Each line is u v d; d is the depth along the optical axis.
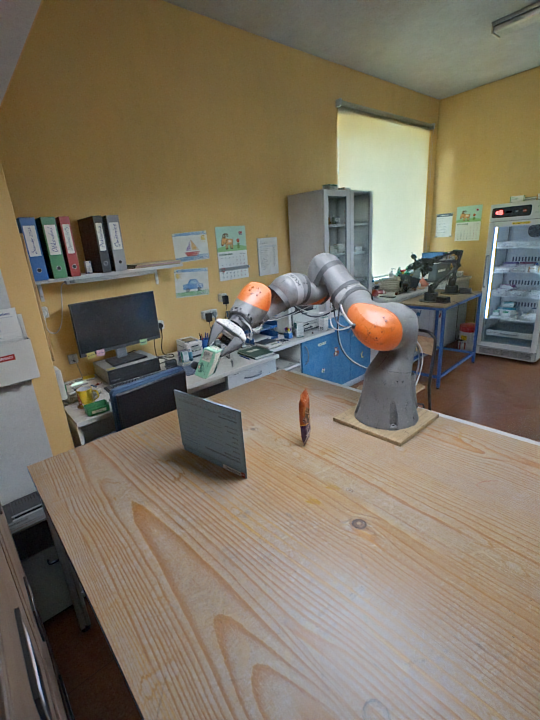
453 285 3.955
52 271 1.994
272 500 1.072
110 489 1.175
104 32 2.178
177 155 2.602
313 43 3.012
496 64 3.729
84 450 1.418
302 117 3.261
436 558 0.841
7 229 1.472
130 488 1.173
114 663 1.442
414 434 1.337
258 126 2.986
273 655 0.672
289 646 0.684
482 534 0.896
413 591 0.769
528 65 3.827
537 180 4.104
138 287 2.607
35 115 2.042
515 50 3.462
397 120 4.129
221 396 1.818
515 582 0.773
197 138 2.673
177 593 0.805
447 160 4.722
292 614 0.742
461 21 2.884
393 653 0.661
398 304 1.318
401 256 4.706
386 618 0.720
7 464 1.633
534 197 3.929
